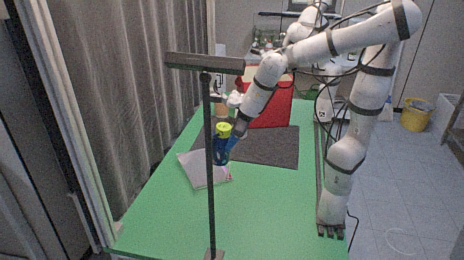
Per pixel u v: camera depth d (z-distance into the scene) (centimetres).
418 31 303.9
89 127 86.9
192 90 169.0
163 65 134.3
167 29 130.4
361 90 77.9
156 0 119.9
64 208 156.8
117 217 107.6
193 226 105.4
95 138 89.7
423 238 197.5
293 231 104.1
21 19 59.5
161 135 140.5
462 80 320.4
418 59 317.9
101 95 91.2
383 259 183.6
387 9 64.9
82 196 87.6
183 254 95.7
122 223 101.9
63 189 154.5
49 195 145.3
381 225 206.4
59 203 152.7
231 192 120.4
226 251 96.8
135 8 103.0
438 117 321.0
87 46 82.3
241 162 137.6
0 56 113.0
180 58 59.9
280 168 134.1
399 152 282.2
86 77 81.9
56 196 150.1
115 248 97.3
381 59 75.4
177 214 110.1
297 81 356.7
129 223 106.2
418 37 306.8
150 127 126.8
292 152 144.2
